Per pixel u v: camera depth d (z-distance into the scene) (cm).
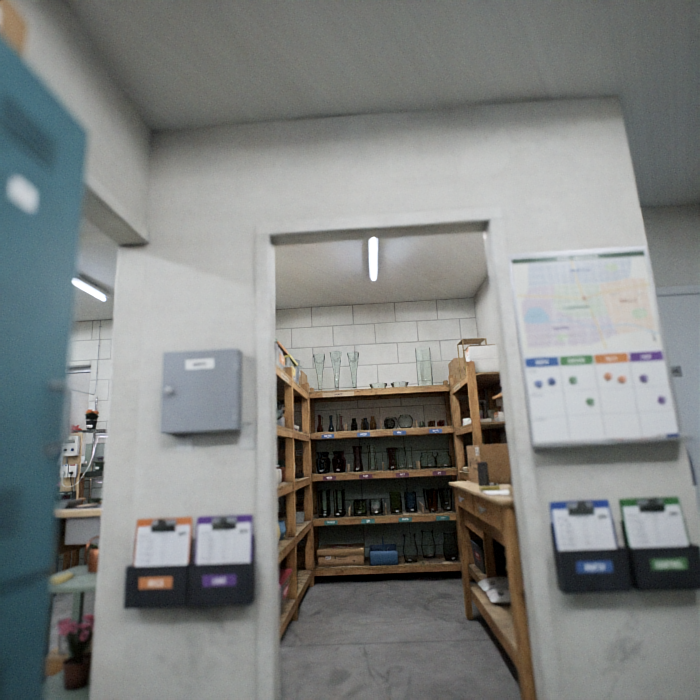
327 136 231.1
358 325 516.0
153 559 192.1
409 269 429.6
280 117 231.7
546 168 221.4
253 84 210.6
